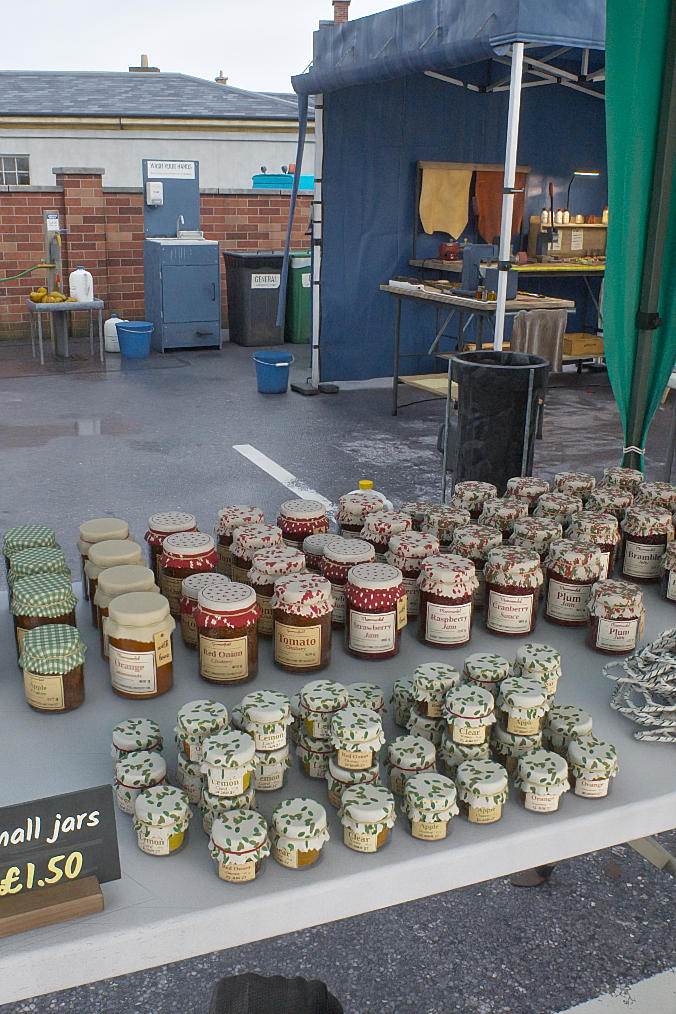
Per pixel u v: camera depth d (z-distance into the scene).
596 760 0.926
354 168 6.212
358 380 6.683
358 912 0.841
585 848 0.923
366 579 1.186
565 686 1.159
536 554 1.280
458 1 4.530
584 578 1.283
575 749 0.944
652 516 1.443
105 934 0.757
